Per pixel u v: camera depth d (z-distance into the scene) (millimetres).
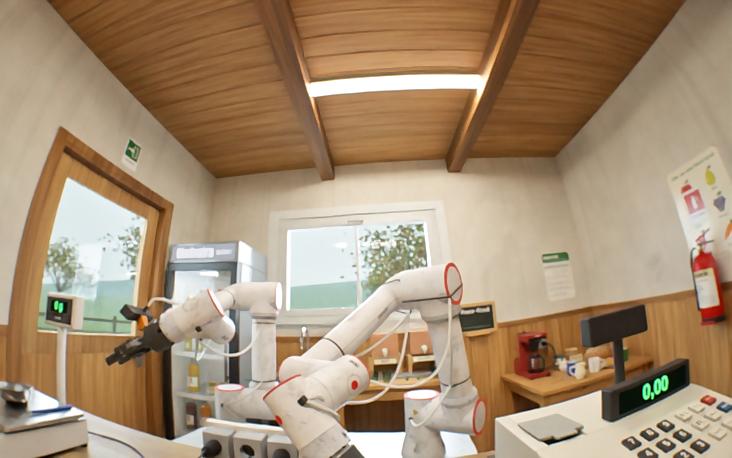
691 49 809
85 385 1054
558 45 1287
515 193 2433
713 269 822
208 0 1046
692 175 1008
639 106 1343
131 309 527
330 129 2140
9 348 653
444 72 1581
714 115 785
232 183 2709
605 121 1721
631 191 1550
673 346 1110
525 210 2373
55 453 356
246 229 2536
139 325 556
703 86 809
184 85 1547
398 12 1209
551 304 2086
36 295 882
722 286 805
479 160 2569
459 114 1983
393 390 1565
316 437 356
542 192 2413
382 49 1440
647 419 230
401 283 783
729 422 132
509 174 2499
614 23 1040
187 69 1431
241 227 2547
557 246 2238
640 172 1442
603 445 224
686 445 152
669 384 255
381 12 1210
